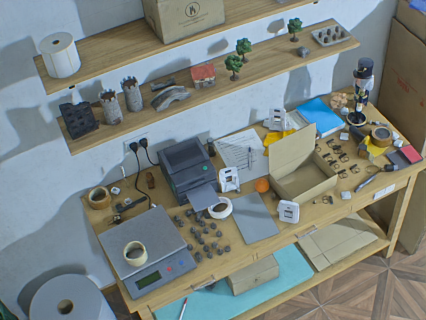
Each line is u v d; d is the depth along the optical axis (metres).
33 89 1.871
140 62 2.060
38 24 1.706
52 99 1.948
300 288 2.847
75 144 1.926
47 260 2.547
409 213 3.066
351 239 3.009
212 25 1.874
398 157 2.545
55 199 2.306
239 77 2.166
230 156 2.529
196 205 2.253
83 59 1.765
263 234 2.265
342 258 2.943
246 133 2.623
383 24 2.670
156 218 2.230
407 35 2.577
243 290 2.748
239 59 2.087
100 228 2.262
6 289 2.519
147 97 2.087
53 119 2.014
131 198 2.366
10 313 2.566
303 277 2.835
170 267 2.111
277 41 2.322
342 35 2.333
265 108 2.649
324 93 2.811
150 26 1.870
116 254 2.116
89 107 1.890
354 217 3.103
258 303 2.761
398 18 2.606
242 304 2.729
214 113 2.483
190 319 2.668
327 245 2.982
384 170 2.497
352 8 2.474
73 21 1.775
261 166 2.495
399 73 2.770
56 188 2.266
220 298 2.747
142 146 2.340
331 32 2.373
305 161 2.481
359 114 2.618
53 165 2.170
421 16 2.444
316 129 2.557
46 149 2.093
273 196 2.386
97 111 2.035
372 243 3.031
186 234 2.256
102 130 1.972
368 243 2.999
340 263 2.947
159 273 2.095
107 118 1.967
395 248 3.237
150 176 2.360
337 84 2.816
